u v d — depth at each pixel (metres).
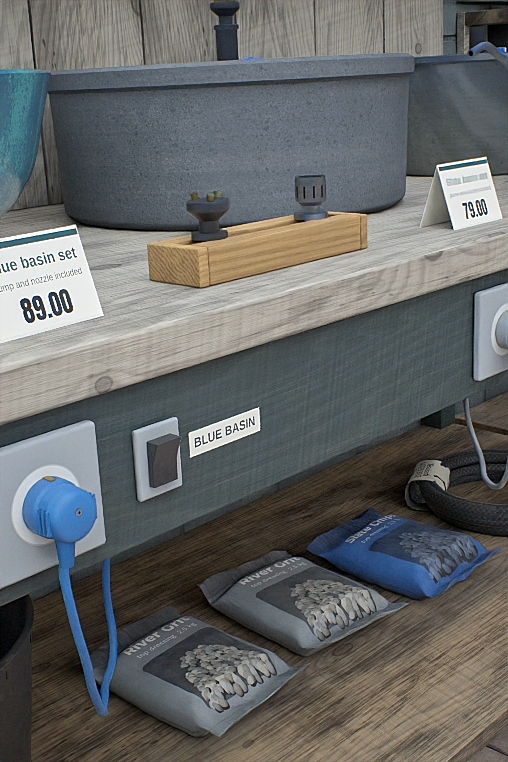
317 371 0.803
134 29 1.391
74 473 0.637
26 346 0.626
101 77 1.026
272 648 1.297
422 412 0.917
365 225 0.895
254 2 1.539
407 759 1.077
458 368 0.948
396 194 1.140
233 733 1.134
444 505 1.596
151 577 1.497
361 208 1.086
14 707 0.853
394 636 1.310
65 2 1.308
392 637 1.308
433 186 0.985
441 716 1.145
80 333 0.651
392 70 1.072
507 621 1.331
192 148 1.018
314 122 1.026
